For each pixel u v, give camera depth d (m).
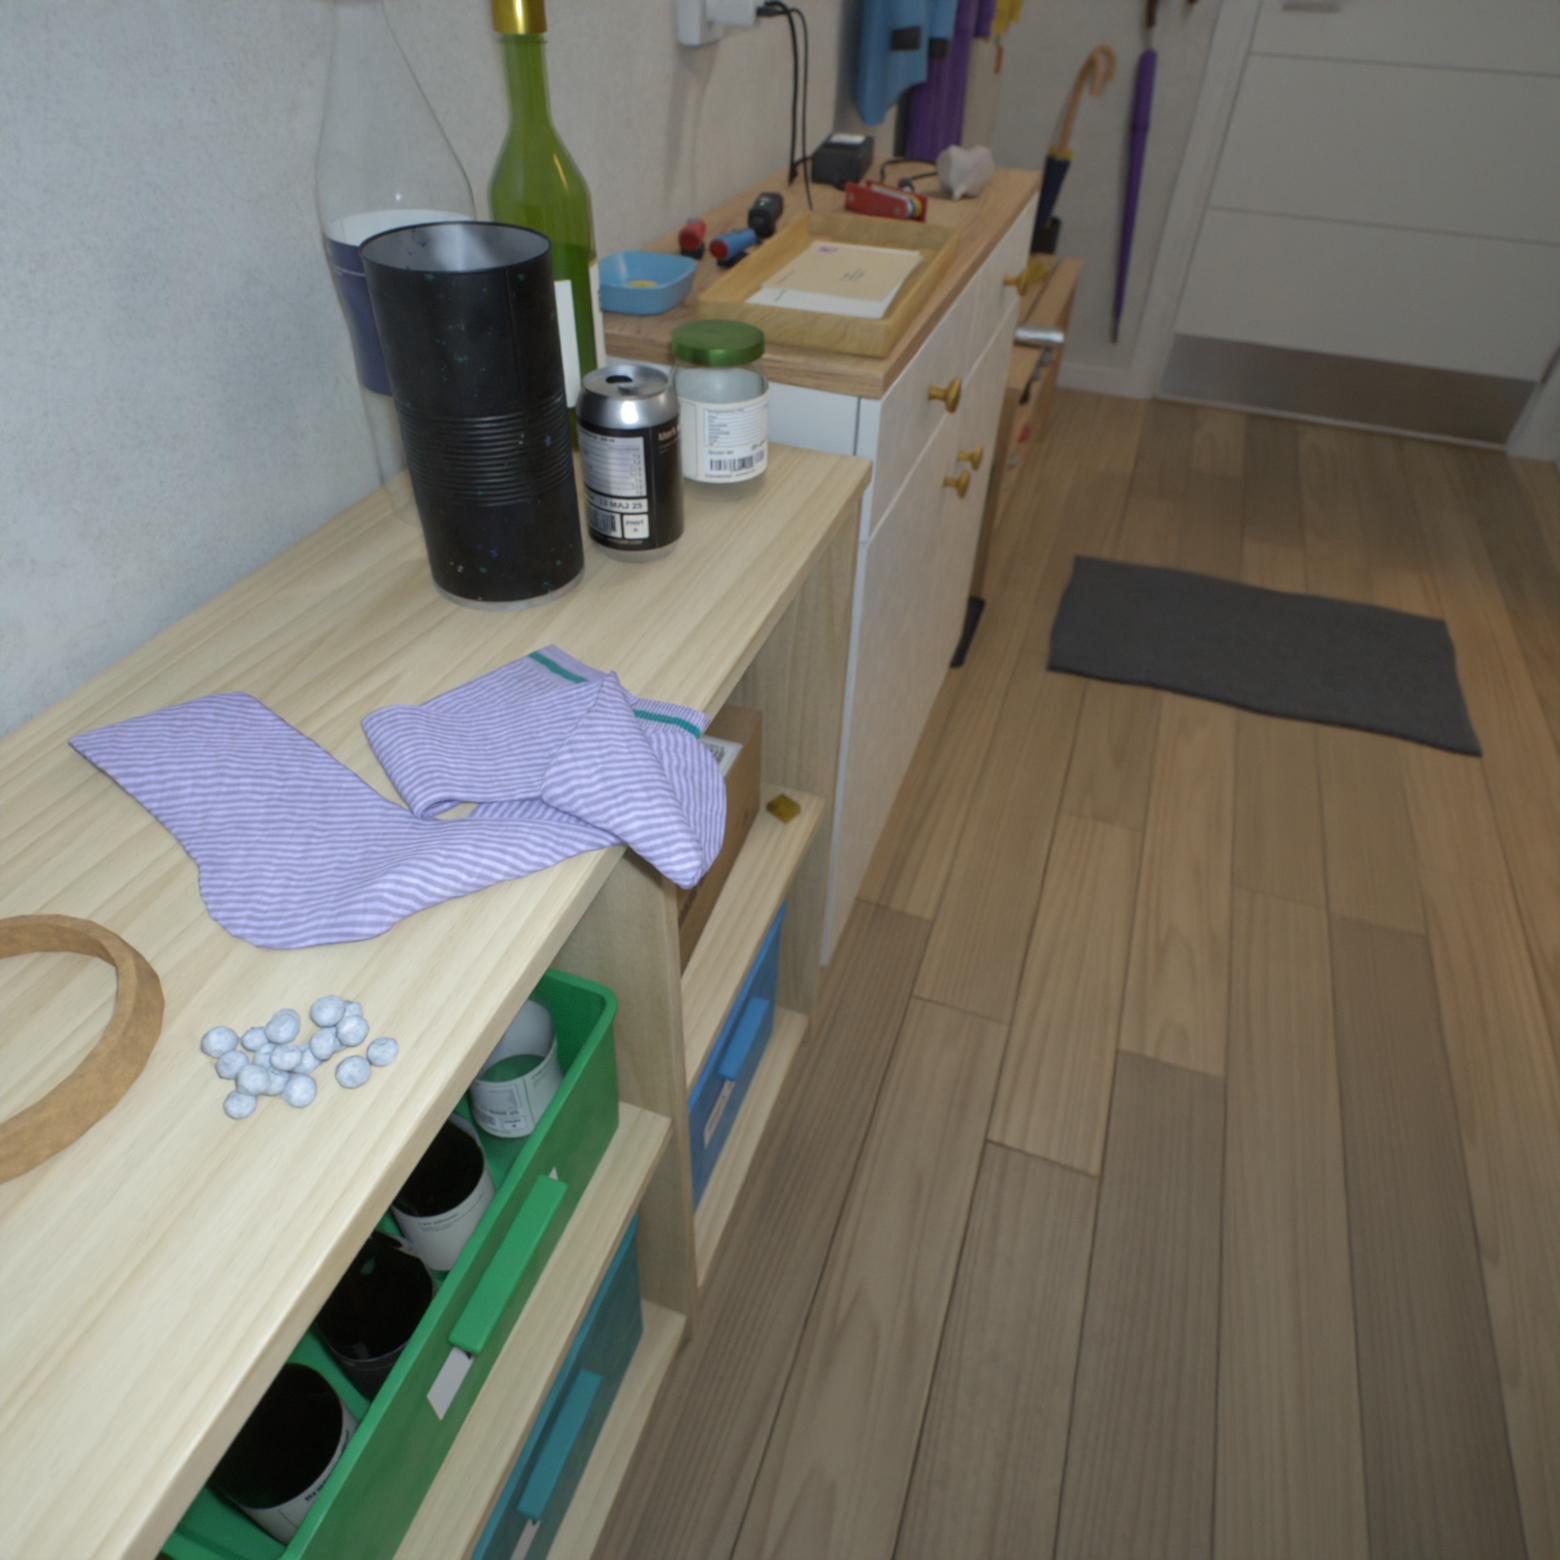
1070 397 3.094
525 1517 0.779
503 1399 0.634
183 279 0.592
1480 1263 1.159
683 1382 1.041
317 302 0.691
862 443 0.857
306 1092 0.378
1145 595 2.223
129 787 0.501
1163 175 2.741
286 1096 0.378
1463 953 1.498
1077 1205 1.194
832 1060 1.331
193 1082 0.392
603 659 0.610
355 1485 0.496
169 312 0.589
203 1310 0.330
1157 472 2.712
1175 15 2.529
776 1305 1.100
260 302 0.647
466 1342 0.540
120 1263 0.340
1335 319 2.814
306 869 0.470
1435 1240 1.175
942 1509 0.966
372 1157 0.371
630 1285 0.909
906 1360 1.063
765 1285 1.116
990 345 1.339
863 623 0.986
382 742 0.522
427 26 0.724
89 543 0.577
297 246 0.663
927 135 1.883
